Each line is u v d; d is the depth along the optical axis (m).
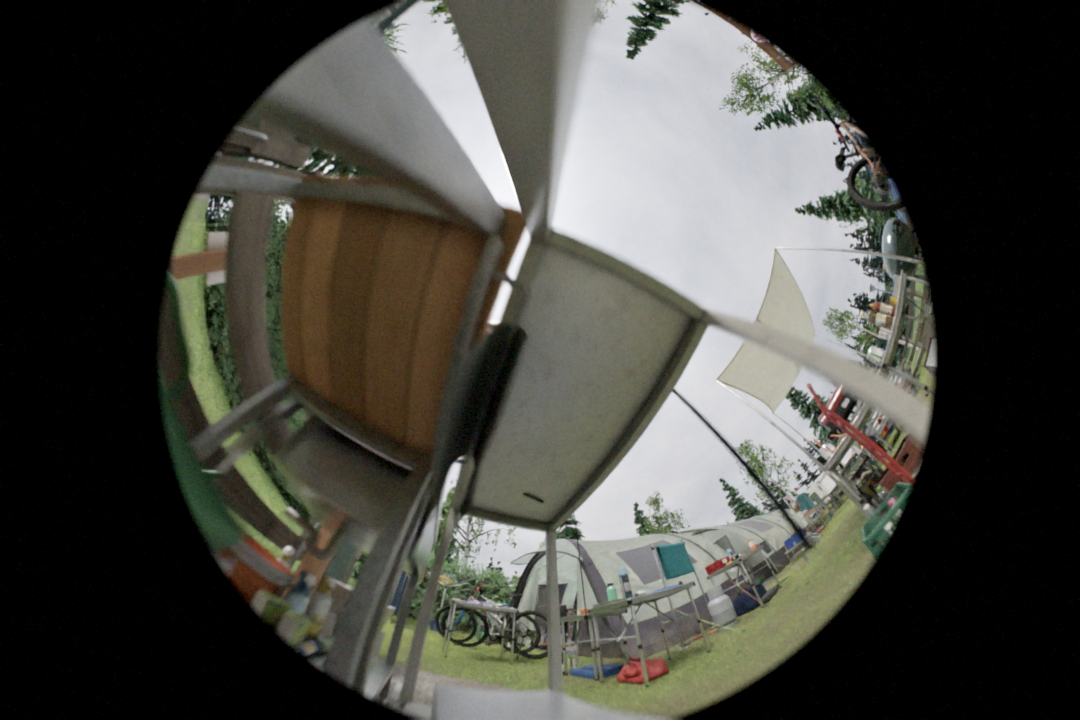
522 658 0.867
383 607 0.141
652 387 0.425
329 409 0.378
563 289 0.351
